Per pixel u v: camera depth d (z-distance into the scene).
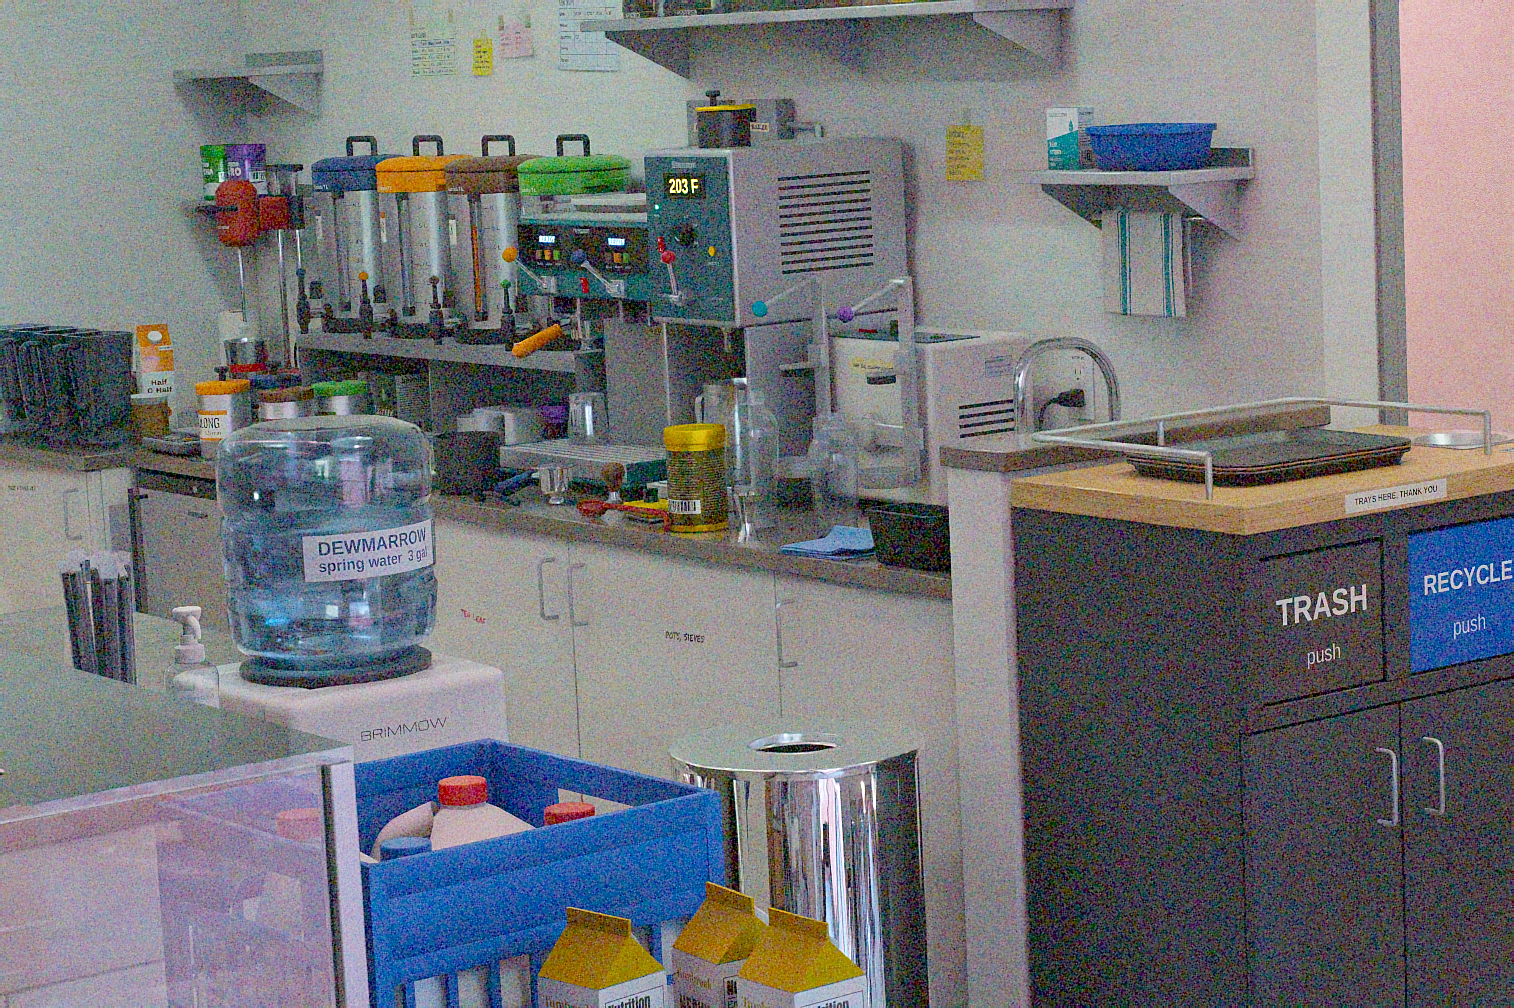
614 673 5.938
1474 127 6.685
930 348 5.740
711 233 5.949
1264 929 4.719
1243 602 4.648
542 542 6.075
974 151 6.002
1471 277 6.736
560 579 6.042
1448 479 4.850
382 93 7.602
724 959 2.597
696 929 2.643
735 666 5.644
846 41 6.200
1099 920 4.966
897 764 4.874
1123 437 5.133
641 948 2.569
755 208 5.928
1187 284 5.536
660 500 5.948
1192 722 4.758
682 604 5.746
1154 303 5.580
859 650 5.369
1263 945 4.720
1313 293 5.387
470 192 6.915
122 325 7.972
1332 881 4.790
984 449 5.039
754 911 2.607
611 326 6.623
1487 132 6.660
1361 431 5.360
